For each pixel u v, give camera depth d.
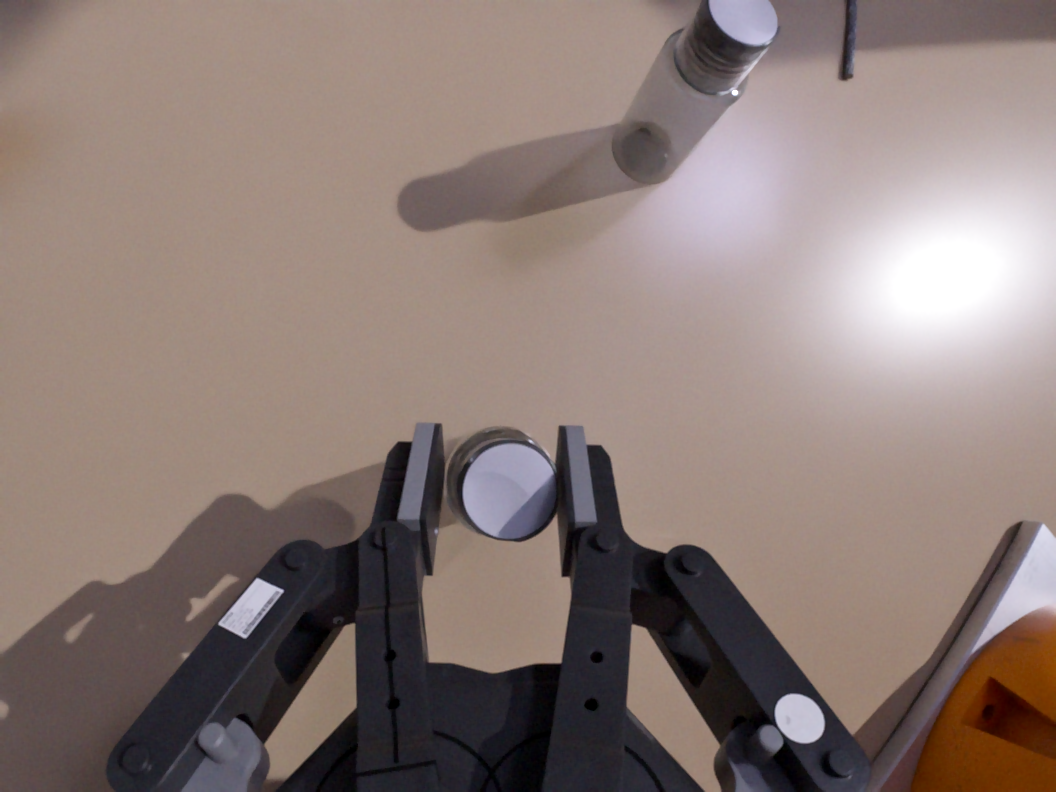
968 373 0.287
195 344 0.230
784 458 0.266
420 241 0.247
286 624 0.110
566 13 0.265
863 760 0.091
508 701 0.100
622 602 0.116
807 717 0.097
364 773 0.081
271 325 0.235
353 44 0.248
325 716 0.228
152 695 0.217
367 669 0.097
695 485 0.259
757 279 0.270
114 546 0.219
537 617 0.244
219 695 0.095
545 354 0.252
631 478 0.254
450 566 0.240
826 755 0.092
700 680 0.123
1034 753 0.210
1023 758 0.212
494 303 0.250
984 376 0.289
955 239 0.292
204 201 0.234
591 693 0.096
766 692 0.102
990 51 0.310
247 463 0.230
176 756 0.086
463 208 0.251
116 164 0.228
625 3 0.270
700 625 0.114
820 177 0.280
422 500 0.137
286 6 0.244
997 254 0.297
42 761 0.206
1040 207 0.306
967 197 0.296
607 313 0.258
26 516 0.213
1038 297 0.300
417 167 0.249
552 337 0.253
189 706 0.093
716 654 0.110
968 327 0.289
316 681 0.228
